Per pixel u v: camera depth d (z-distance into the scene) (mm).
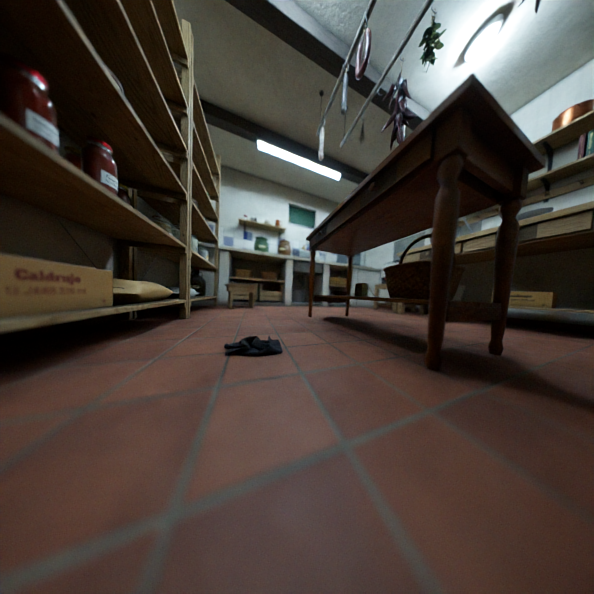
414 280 590
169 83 845
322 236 1123
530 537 135
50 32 369
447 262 419
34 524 129
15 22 357
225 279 2069
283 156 1965
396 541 129
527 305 1208
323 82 1406
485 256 1482
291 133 1867
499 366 498
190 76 981
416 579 112
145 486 157
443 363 501
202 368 397
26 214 530
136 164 757
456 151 404
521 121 1519
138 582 106
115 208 527
